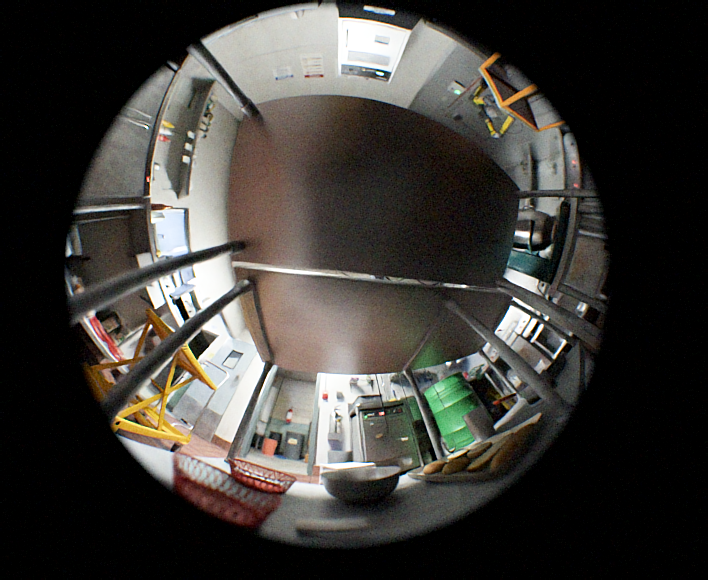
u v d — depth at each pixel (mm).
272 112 233
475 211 351
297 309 517
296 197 368
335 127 275
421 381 1864
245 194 354
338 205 378
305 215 389
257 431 1467
